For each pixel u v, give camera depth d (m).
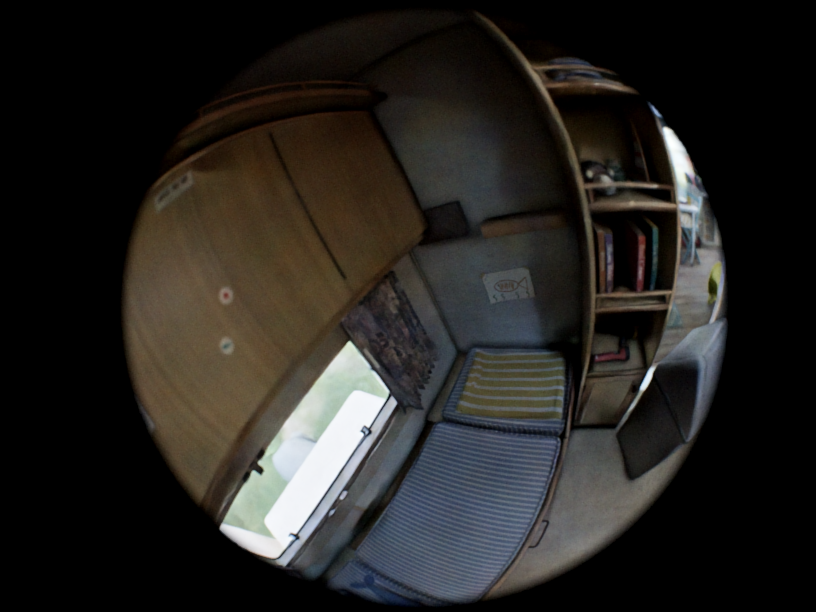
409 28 0.237
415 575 0.303
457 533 0.461
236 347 0.310
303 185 0.430
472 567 0.299
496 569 0.262
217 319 0.281
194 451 0.162
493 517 0.477
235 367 0.303
